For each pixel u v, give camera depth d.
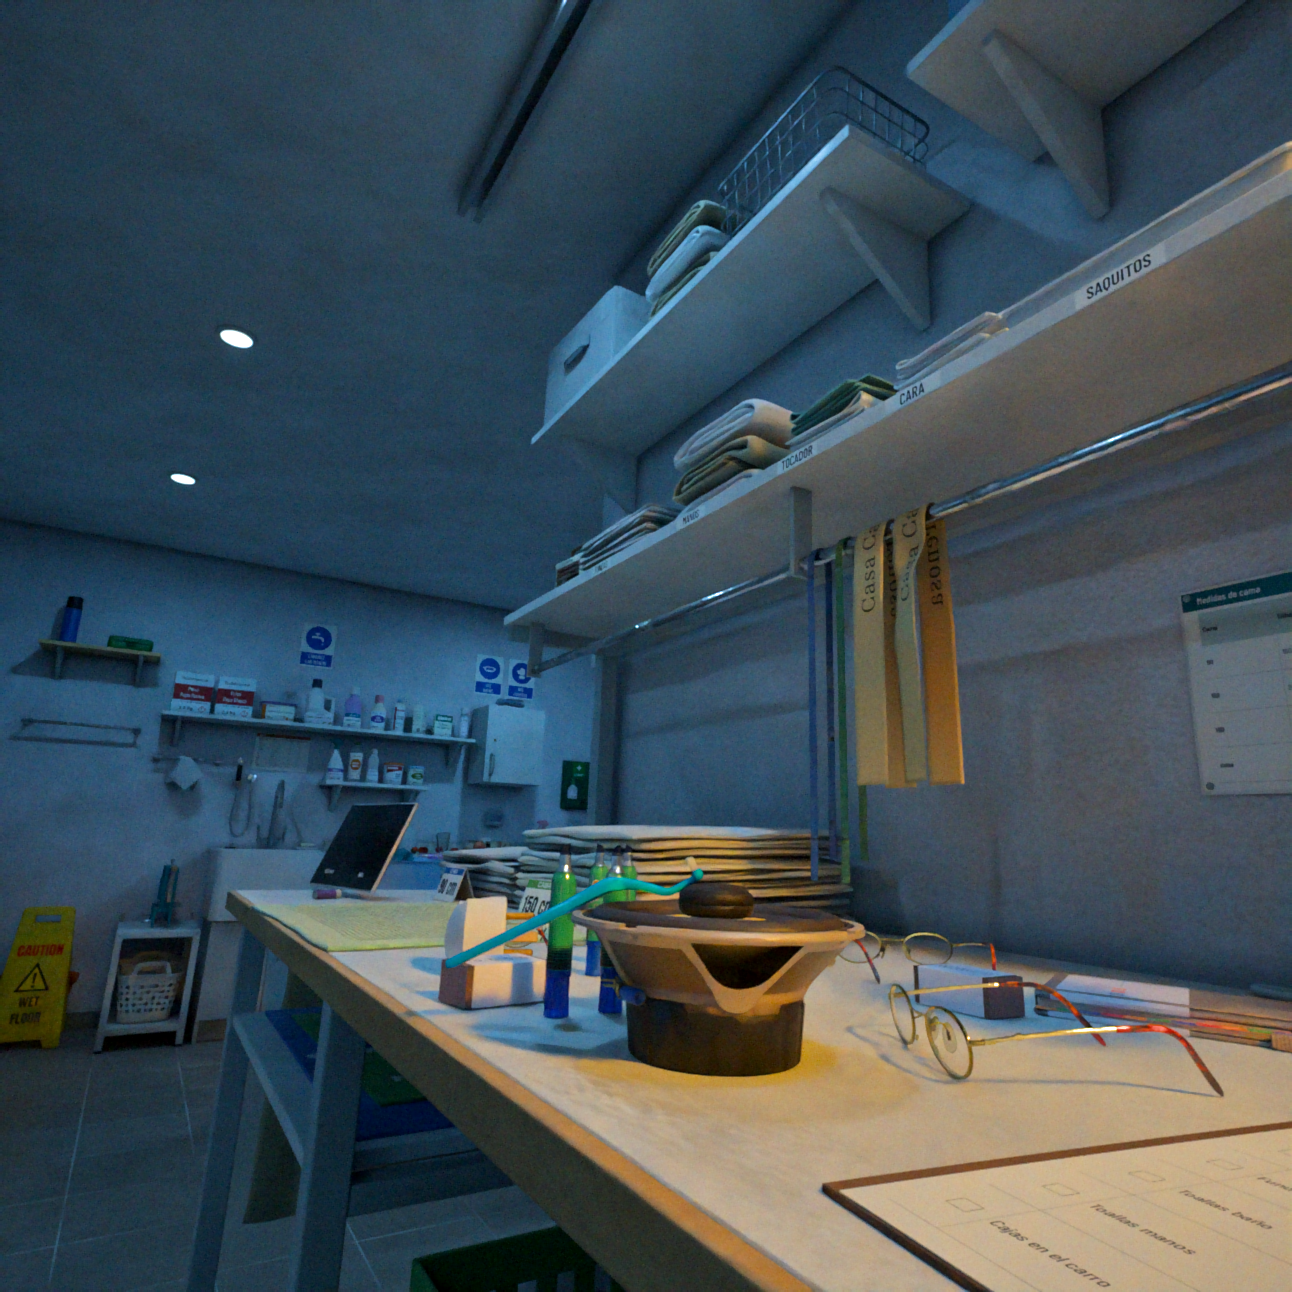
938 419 0.919
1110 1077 0.447
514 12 1.649
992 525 1.138
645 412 1.882
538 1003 0.578
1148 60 1.026
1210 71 0.980
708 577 1.489
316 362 2.887
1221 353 0.786
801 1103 0.376
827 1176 0.294
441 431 3.340
